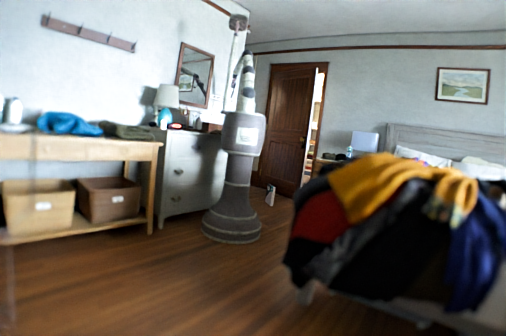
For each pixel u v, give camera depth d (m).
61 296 1.015
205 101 2.919
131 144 1.686
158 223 2.092
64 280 1.132
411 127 2.957
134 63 2.163
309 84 3.675
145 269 1.435
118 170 2.199
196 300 1.237
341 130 3.577
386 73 3.199
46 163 1.679
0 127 1.167
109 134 1.731
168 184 2.103
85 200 1.649
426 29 2.802
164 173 2.056
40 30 1.495
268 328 1.095
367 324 1.157
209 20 2.772
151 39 2.251
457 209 0.844
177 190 2.191
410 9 2.462
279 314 1.211
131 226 2.016
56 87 1.662
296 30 3.710
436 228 0.878
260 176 4.399
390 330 1.108
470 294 0.749
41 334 0.797
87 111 1.894
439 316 0.919
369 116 3.340
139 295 1.179
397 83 3.113
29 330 0.801
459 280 0.760
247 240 2.066
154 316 1.051
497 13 2.111
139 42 2.160
